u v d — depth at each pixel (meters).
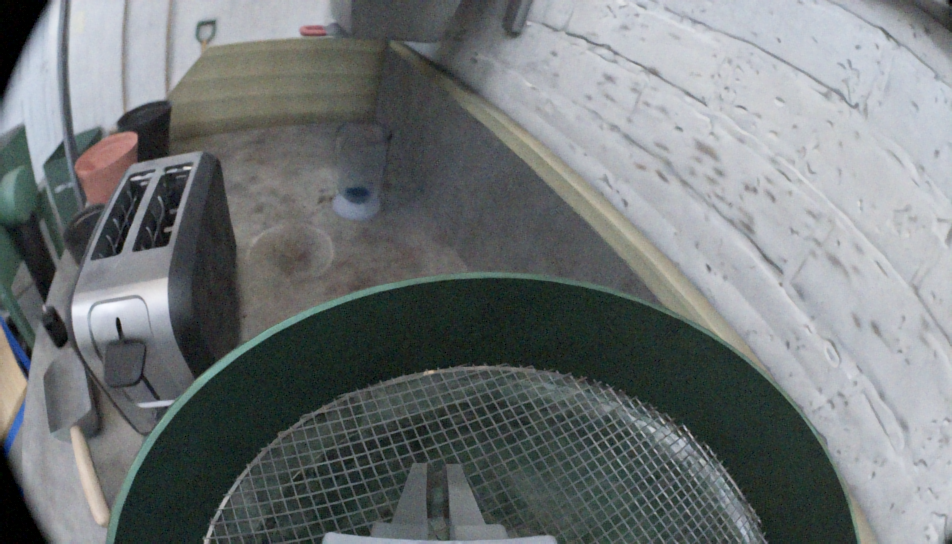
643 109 0.311
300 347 0.142
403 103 0.716
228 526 0.115
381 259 0.541
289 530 0.173
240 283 0.430
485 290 0.187
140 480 0.067
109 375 0.150
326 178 0.656
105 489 0.169
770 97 0.208
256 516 0.132
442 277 0.172
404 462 0.252
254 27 1.556
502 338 0.217
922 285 0.125
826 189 0.187
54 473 0.127
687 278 0.305
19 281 0.748
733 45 0.219
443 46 0.607
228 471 0.126
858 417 0.169
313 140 0.754
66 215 1.108
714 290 0.283
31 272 0.459
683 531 0.222
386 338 0.181
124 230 0.255
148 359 0.194
